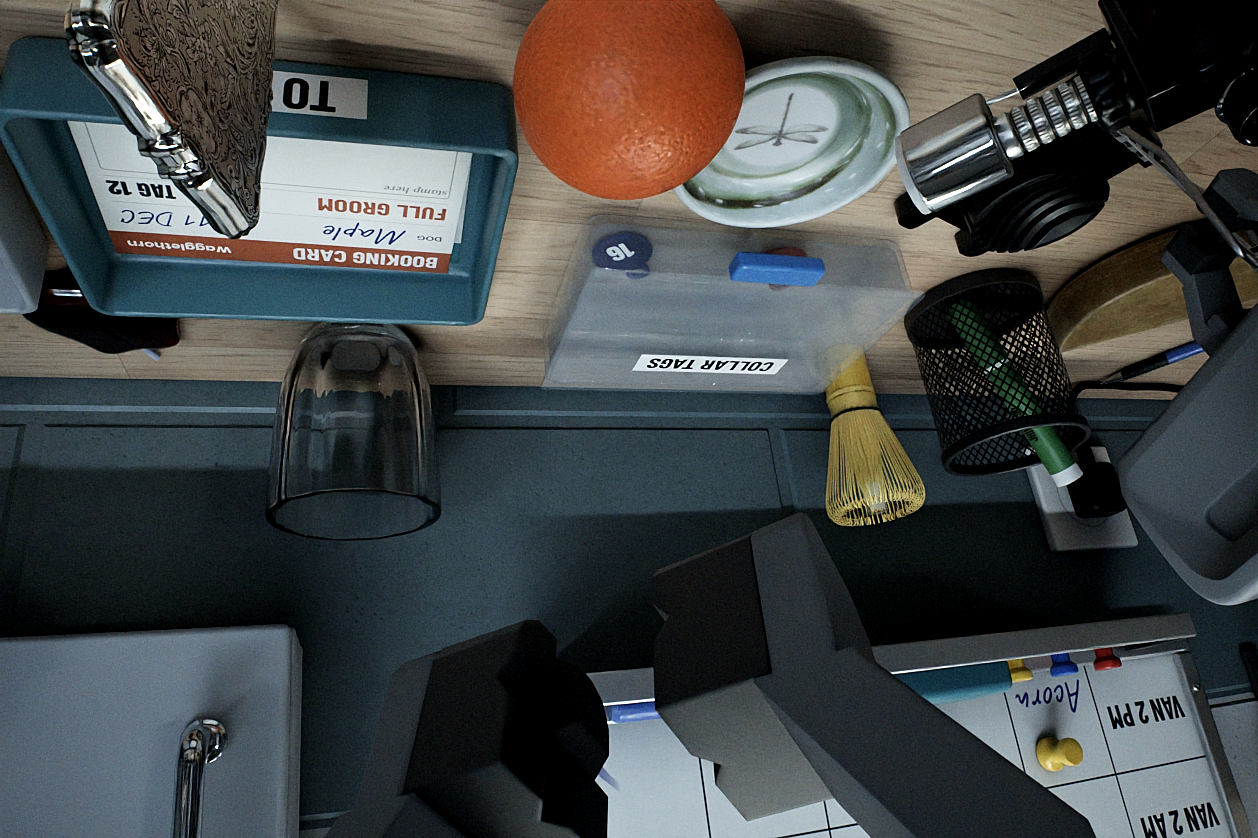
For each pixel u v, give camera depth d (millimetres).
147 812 335
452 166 335
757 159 358
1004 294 508
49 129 290
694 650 66
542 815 72
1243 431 290
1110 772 550
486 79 310
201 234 352
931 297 494
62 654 349
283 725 365
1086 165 364
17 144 265
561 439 549
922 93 345
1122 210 443
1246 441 289
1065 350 528
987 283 479
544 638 82
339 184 336
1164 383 692
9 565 426
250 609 451
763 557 70
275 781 354
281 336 454
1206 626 646
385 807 68
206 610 444
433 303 400
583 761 82
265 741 359
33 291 339
